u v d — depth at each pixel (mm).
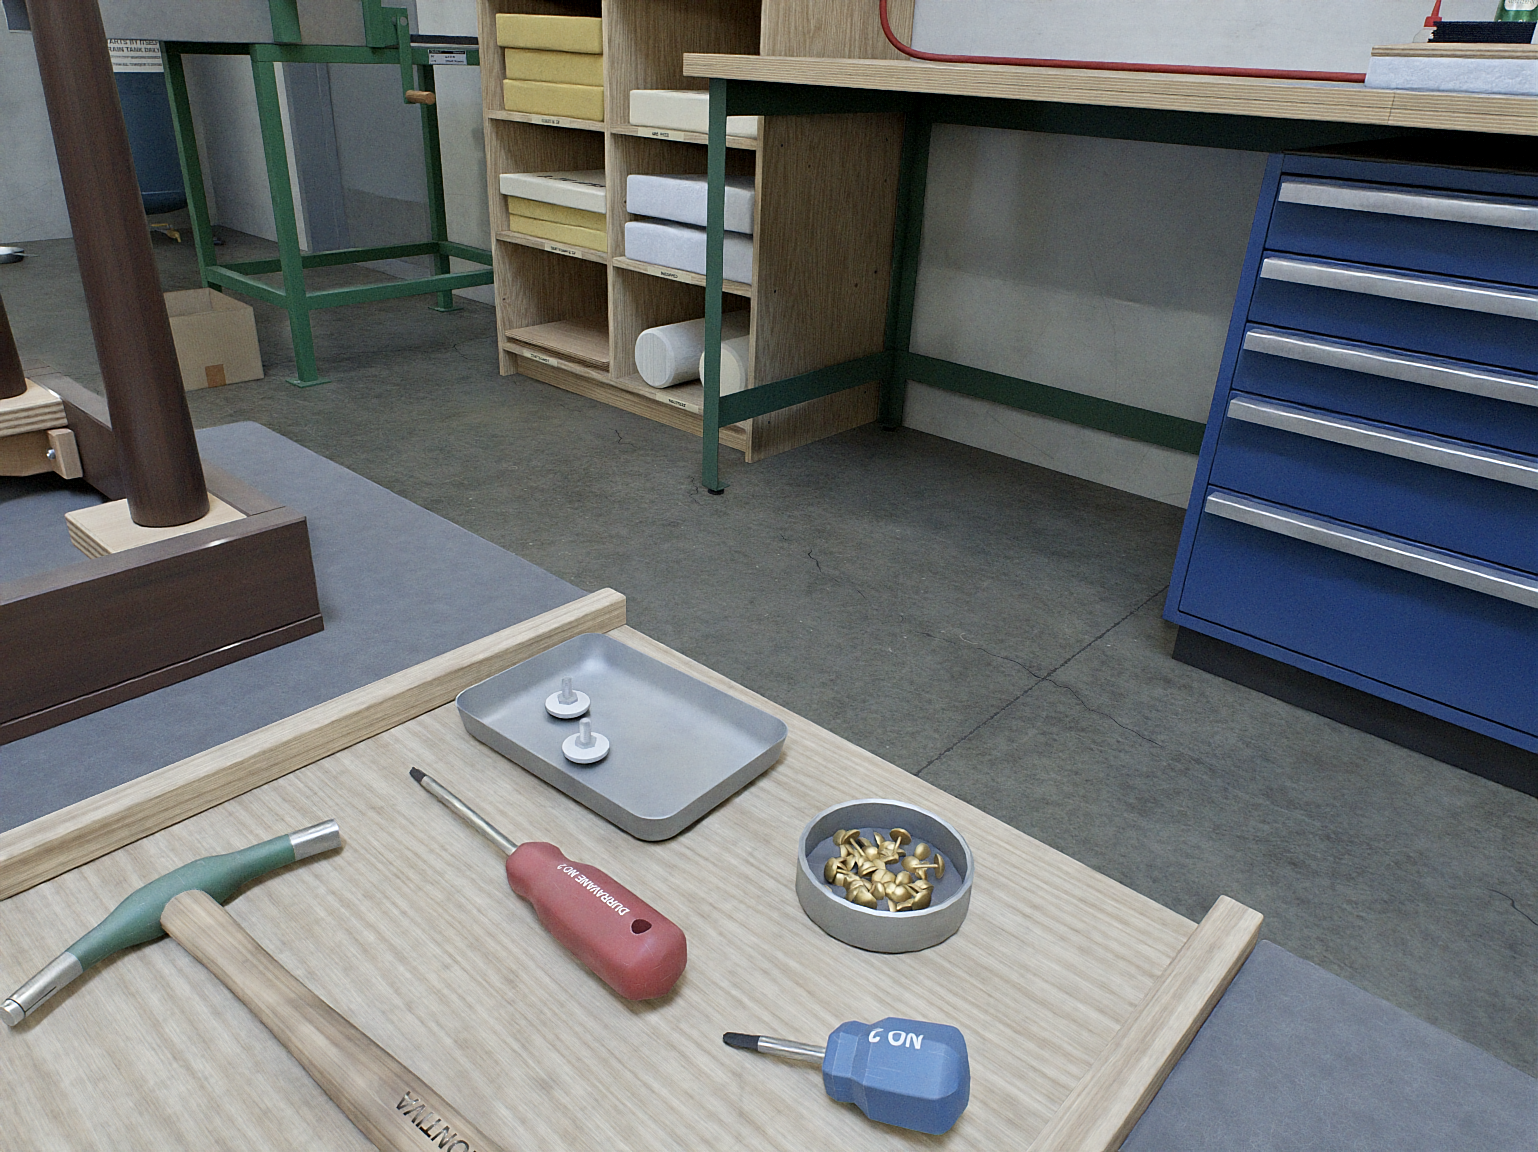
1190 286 2283
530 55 2730
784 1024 432
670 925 436
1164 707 1684
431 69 3556
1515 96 1243
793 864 516
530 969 452
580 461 2558
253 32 2638
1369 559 1533
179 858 504
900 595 1995
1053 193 2423
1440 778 1543
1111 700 1697
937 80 1696
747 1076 409
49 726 576
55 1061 404
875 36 2432
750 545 2168
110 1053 408
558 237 2867
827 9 2292
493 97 2859
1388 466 1481
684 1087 404
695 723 618
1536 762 1497
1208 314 2275
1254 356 1555
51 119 537
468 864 508
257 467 928
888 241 2713
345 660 651
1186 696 1716
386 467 2475
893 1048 384
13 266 4271
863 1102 385
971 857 492
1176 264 2289
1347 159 1409
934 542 2216
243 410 2799
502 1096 398
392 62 2907
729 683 660
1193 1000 422
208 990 436
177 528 626
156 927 452
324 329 3574
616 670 659
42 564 749
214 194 5252
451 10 3637
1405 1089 406
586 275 3276
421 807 543
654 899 492
